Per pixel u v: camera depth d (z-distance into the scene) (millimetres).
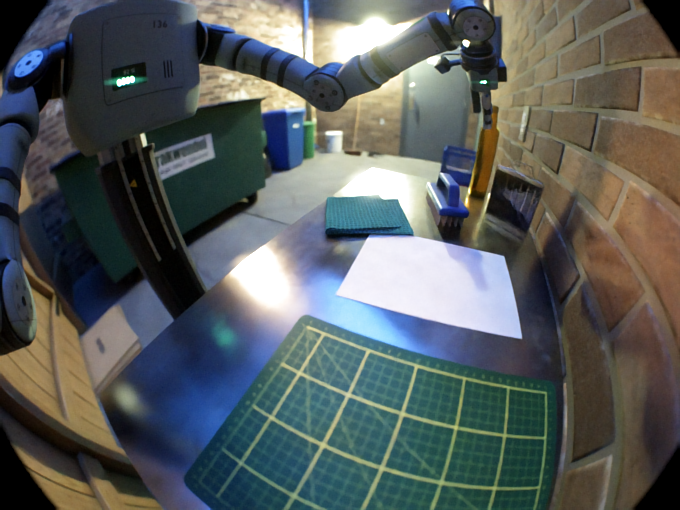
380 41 2738
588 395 103
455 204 388
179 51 250
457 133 3102
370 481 114
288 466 123
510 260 323
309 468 123
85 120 156
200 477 100
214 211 1772
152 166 431
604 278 138
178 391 164
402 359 203
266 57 354
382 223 398
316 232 395
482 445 124
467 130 2984
